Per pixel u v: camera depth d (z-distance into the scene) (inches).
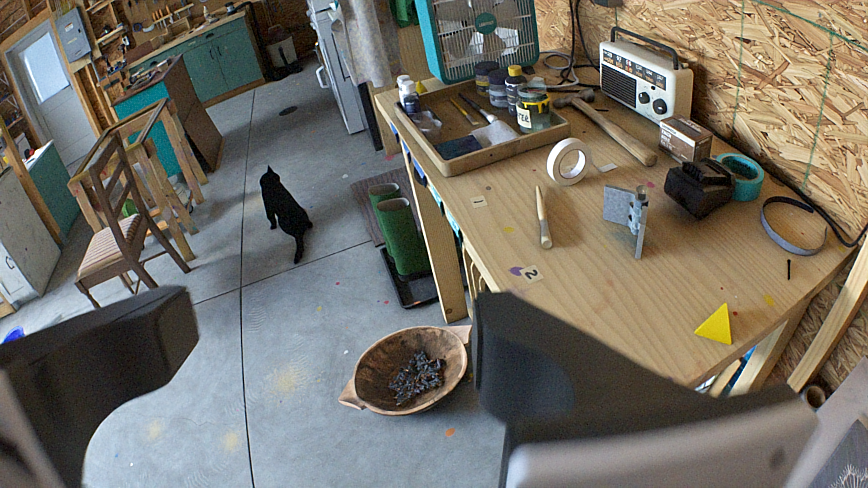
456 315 68.22
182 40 156.07
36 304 95.18
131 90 105.48
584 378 2.83
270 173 88.60
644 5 33.99
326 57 110.39
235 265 89.49
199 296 84.13
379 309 73.55
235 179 119.06
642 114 34.80
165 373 4.07
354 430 57.43
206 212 108.90
